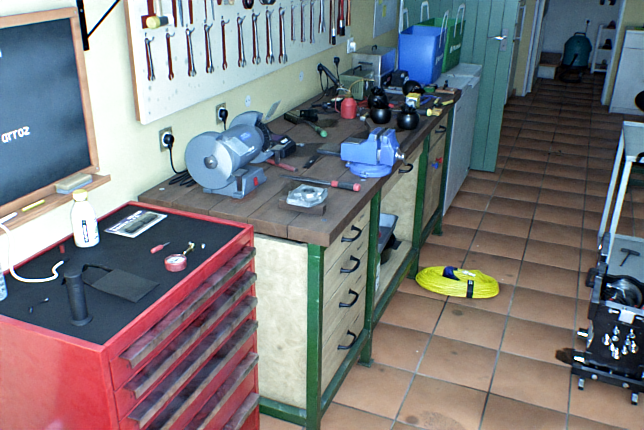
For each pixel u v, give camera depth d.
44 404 1.419
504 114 6.425
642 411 2.462
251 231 1.818
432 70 3.712
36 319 1.379
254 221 1.907
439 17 4.557
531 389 2.569
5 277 1.540
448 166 3.869
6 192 1.578
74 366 1.320
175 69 2.091
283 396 2.201
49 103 1.657
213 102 2.426
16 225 1.541
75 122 1.756
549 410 2.458
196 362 1.582
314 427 2.144
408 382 2.596
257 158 2.199
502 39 4.405
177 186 2.130
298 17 2.904
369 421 2.387
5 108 1.531
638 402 2.508
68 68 1.697
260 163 2.351
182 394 1.589
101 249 1.681
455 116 3.762
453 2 4.483
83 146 1.802
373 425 2.369
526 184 4.654
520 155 5.255
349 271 2.160
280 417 2.190
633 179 4.661
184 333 1.547
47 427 1.450
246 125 2.107
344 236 2.137
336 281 2.142
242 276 1.804
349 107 2.894
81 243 1.683
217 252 1.666
